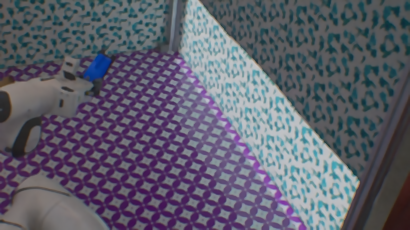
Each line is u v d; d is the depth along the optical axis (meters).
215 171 1.792
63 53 2.194
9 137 1.178
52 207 1.087
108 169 1.738
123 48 2.304
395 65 1.184
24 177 1.662
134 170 1.749
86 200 1.619
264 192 1.740
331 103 1.424
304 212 1.635
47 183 1.135
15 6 1.986
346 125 1.381
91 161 1.758
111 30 2.226
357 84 1.314
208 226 1.596
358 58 1.295
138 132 1.905
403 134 1.191
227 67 1.956
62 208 1.084
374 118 1.277
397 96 1.140
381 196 2.819
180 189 1.706
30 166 1.704
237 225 1.613
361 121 1.323
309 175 1.578
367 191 1.283
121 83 2.134
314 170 1.549
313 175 1.558
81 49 2.219
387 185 2.895
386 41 1.197
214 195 1.702
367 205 1.330
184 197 1.680
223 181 1.758
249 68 1.806
